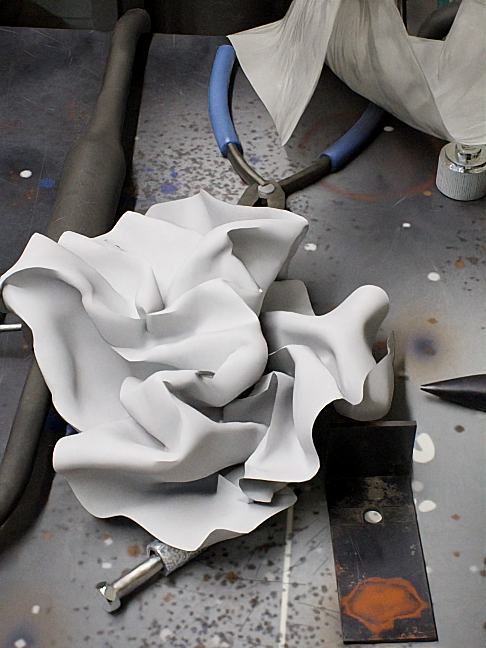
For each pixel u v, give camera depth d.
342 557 0.570
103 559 0.573
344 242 0.726
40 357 0.606
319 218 0.741
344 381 0.595
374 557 0.571
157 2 2.060
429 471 0.609
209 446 0.556
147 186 0.760
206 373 0.573
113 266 0.643
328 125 0.805
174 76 0.843
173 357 0.596
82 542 0.579
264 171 0.771
